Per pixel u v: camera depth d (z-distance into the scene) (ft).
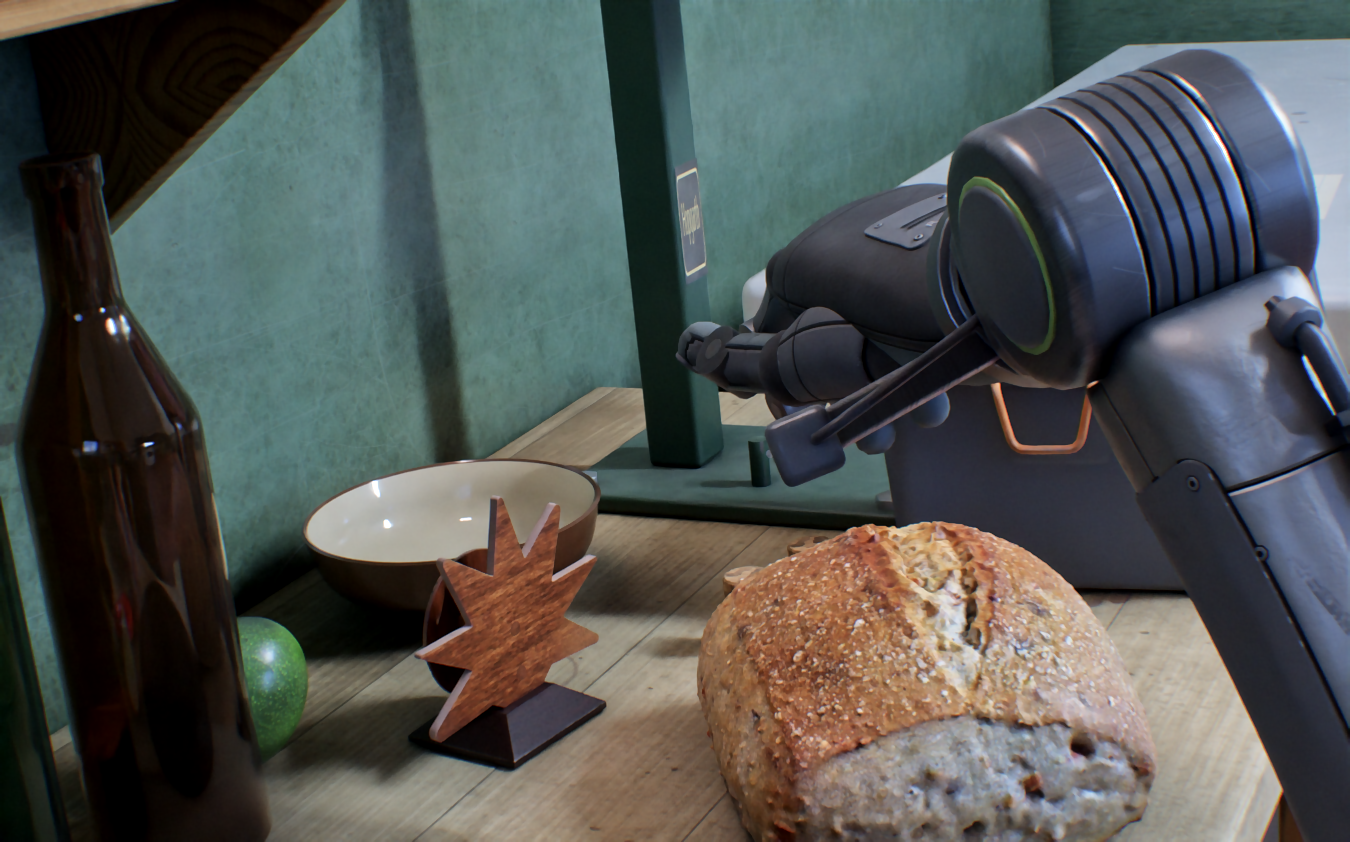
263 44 3.033
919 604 2.673
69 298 3.341
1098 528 3.389
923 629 2.640
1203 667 3.128
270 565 3.840
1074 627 2.689
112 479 3.450
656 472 4.142
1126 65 7.195
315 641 3.589
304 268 3.894
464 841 2.851
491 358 4.498
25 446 3.267
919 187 2.323
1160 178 1.677
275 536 3.850
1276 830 4.609
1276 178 1.696
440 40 4.268
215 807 3.023
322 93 3.919
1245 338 1.660
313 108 3.897
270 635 3.033
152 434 3.534
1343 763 1.608
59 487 3.338
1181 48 7.442
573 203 4.787
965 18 7.150
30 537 3.284
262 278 3.783
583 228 4.833
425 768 3.078
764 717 2.642
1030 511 3.413
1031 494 3.402
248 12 3.028
